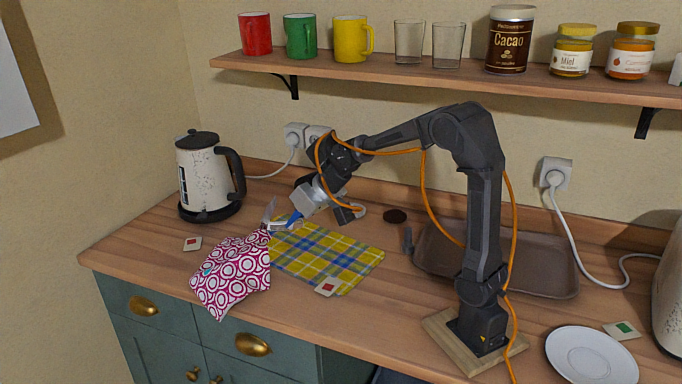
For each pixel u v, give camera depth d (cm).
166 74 133.3
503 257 108.7
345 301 97.6
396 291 99.9
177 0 132.0
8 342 104.2
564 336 85.5
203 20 131.5
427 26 106.8
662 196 102.8
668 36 89.1
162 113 134.5
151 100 129.9
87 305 122.1
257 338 101.8
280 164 142.4
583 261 107.1
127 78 121.2
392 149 125.5
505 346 83.5
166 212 132.3
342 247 114.1
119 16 115.8
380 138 83.3
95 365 128.0
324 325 91.7
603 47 94.4
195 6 130.5
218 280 97.1
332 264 108.2
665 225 105.4
